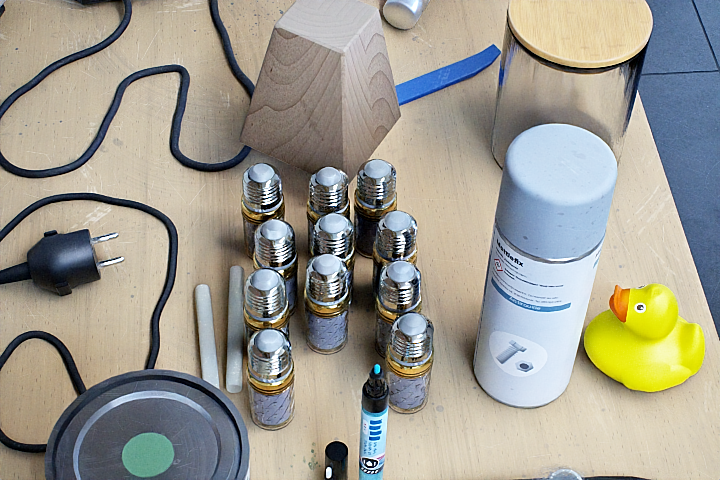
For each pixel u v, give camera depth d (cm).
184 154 103.3
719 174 228.4
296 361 91.1
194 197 100.4
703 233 219.7
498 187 101.8
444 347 92.1
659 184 102.4
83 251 92.2
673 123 236.1
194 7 114.4
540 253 77.3
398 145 104.4
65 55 110.1
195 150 103.6
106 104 106.6
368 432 77.9
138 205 99.1
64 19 113.0
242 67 109.7
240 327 91.6
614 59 91.4
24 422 87.4
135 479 71.7
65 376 89.8
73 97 107.0
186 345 91.7
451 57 111.1
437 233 98.7
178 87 108.0
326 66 91.4
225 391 89.4
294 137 96.1
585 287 80.9
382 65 96.3
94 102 106.7
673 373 88.0
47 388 89.2
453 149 104.3
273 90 94.6
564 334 83.4
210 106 106.7
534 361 84.9
